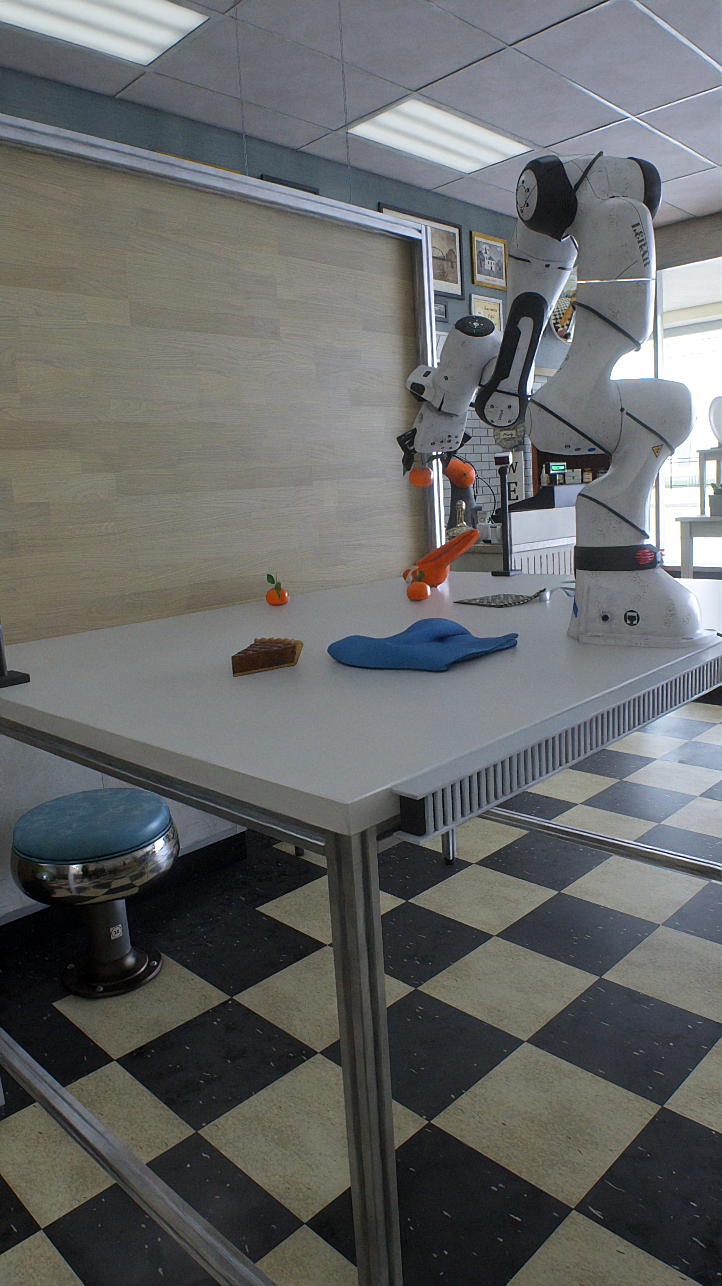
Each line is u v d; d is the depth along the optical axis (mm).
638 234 1126
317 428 2092
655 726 3852
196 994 1964
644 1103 1521
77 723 981
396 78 4132
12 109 3781
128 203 1672
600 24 3686
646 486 1240
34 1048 1785
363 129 4729
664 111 4649
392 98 4352
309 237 2023
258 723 923
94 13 3369
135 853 1892
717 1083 1556
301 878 2544
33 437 1575
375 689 1049
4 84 3742
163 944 2200
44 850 1846
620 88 4341
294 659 1222
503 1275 1191
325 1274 1211
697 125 4856
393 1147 768
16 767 2139
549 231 1200
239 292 1889
